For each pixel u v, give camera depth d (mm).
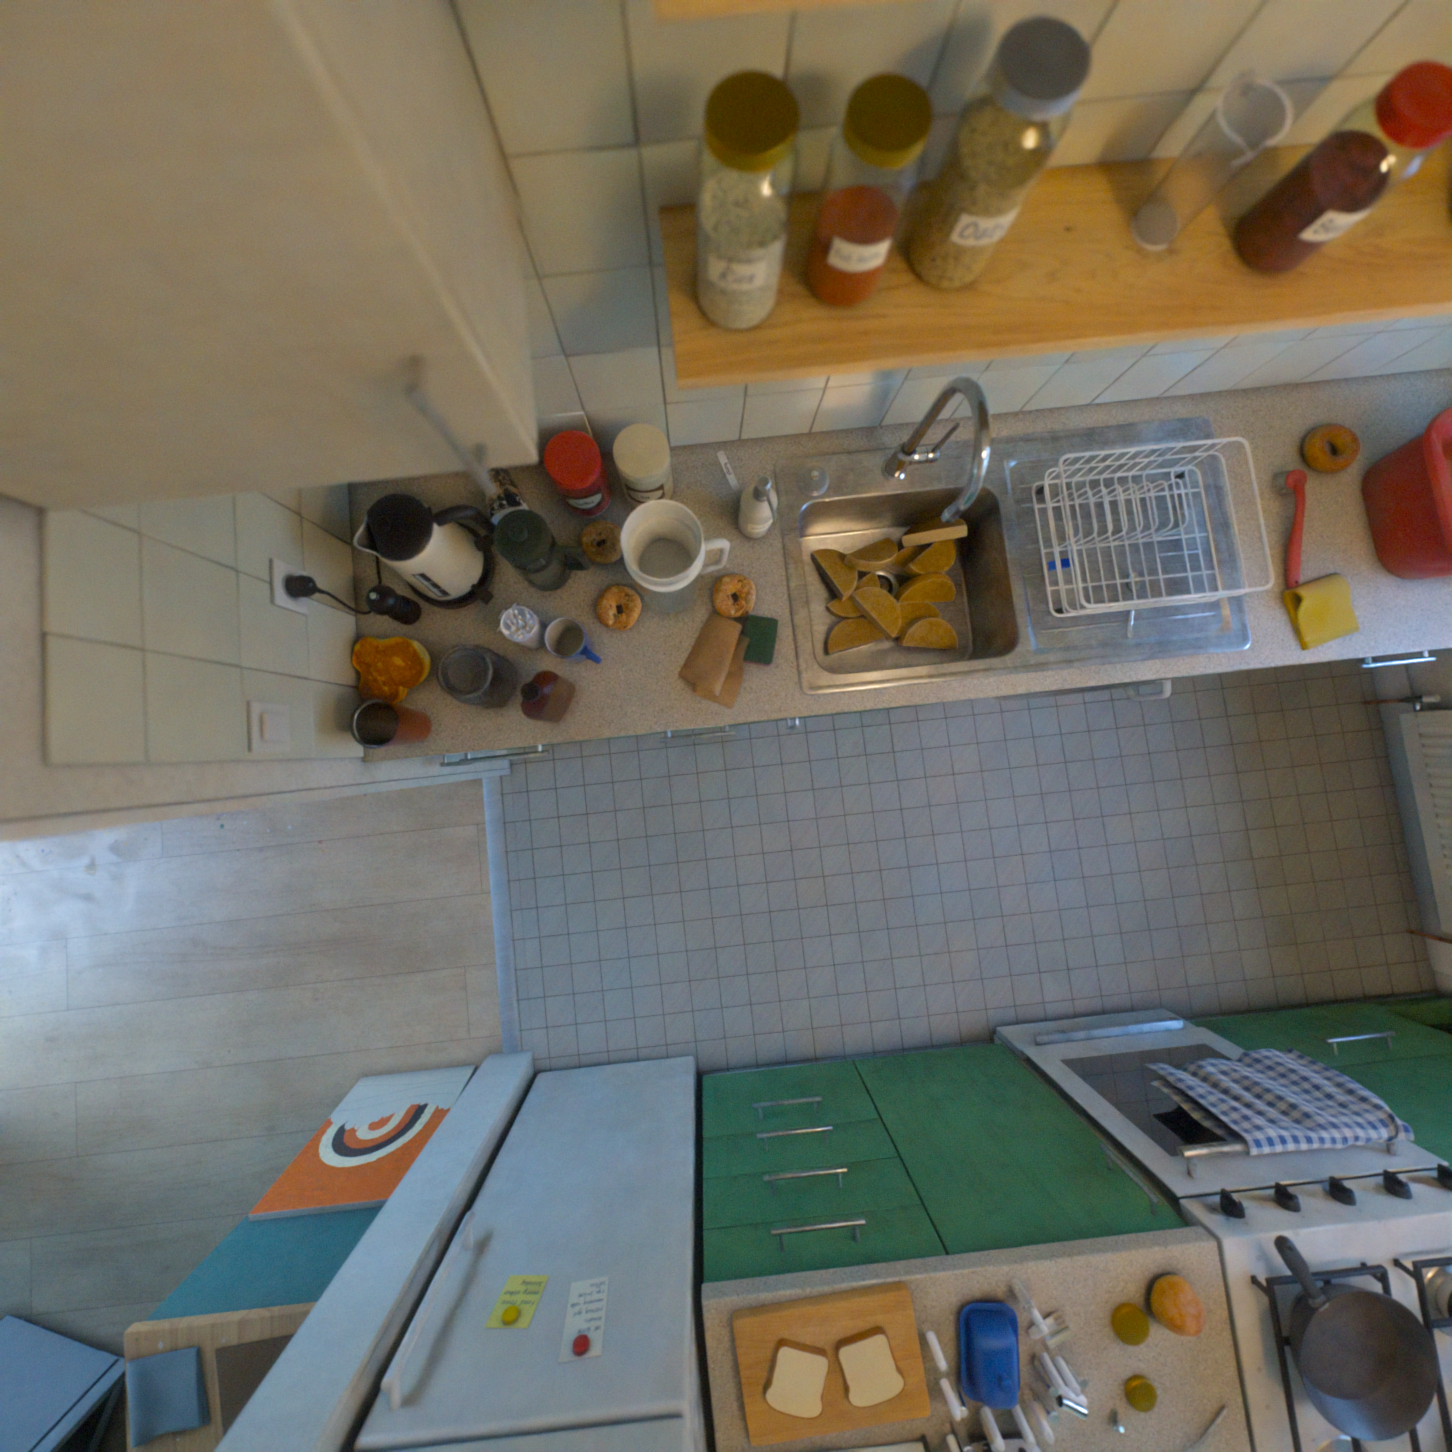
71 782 619
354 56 297
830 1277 1094
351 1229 1398
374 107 314
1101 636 1178
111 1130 1947
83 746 628
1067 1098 1576
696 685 1149
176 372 433
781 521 1189
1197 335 667
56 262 337
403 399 491
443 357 447
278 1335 1179
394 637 1114
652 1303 1072
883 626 1289
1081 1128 1442
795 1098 1684
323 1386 933
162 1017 1977
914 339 653
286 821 2029
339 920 2003
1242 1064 1490
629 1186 1369
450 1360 1007
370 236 342
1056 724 2061
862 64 549
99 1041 1970
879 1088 1689
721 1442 1055
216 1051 1968
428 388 481
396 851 2022
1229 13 539
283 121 279
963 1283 1077
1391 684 2022
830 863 2022
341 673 1104
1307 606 1163
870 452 1200
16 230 317
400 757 1152
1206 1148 1233
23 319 373
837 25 517
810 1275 1102
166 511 761
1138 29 544
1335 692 2073
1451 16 561
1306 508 1196
